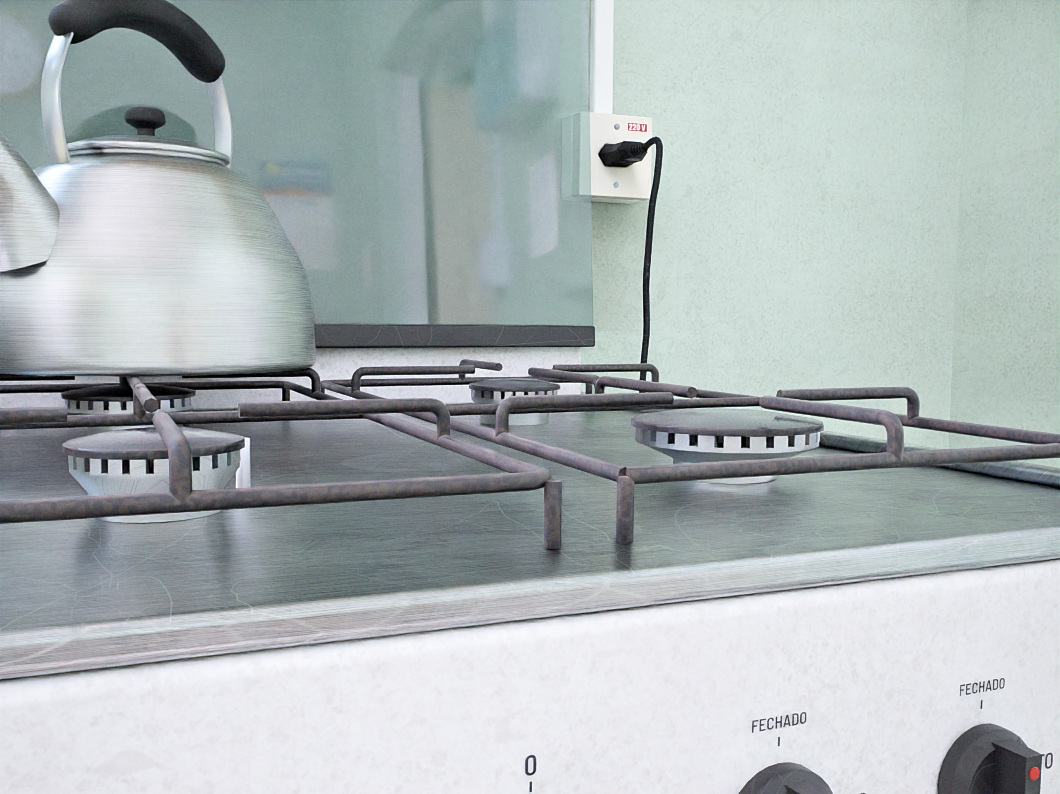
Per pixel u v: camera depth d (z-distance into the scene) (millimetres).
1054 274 1044
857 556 335
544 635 293
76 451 360
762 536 351
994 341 1115
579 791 301
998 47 1101
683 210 1020
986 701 362
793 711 329
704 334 1041
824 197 1084
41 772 244
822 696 333
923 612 347
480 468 502
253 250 586
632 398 459
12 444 579
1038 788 342
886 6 1096
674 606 312
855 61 1086
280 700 265
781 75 1052
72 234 546
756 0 1033
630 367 752
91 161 568
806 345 1090
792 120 1061
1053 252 1044
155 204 560
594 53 959
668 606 311
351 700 272
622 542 338
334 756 271
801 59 1059
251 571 298
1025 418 1081
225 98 675
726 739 320
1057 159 1037
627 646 303
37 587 278
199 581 286
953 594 352
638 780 309
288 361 602
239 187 604
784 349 1080
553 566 307
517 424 700
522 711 292
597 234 986
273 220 626
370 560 312
